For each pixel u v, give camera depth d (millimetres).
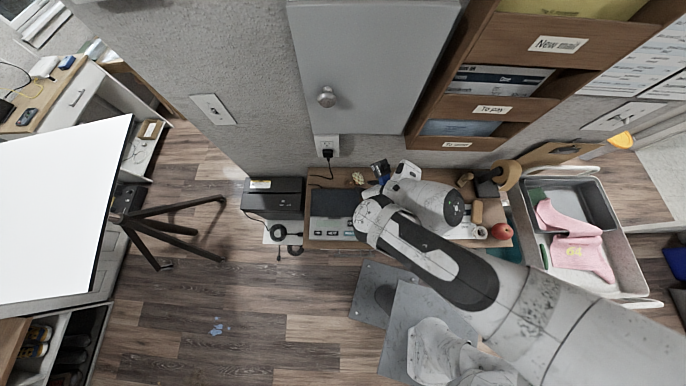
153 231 1060
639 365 100
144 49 321
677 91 342
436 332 563
